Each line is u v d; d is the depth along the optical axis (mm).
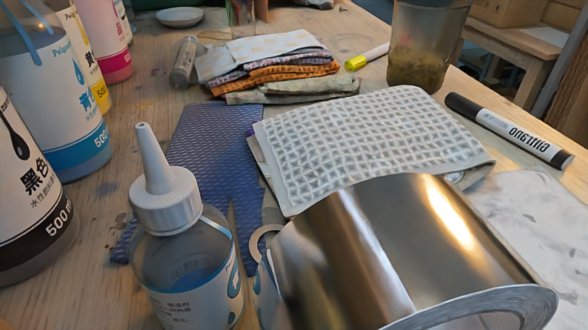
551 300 111
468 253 100
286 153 269
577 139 1381
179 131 335
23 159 188
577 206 255
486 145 323
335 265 106
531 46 1346
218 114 357
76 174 278
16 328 188
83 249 230
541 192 267
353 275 101
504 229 238
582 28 1154
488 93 406
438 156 264
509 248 112
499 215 248
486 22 1582
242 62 388
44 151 256
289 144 271
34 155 197
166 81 435
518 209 253
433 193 121
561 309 192
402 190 120
